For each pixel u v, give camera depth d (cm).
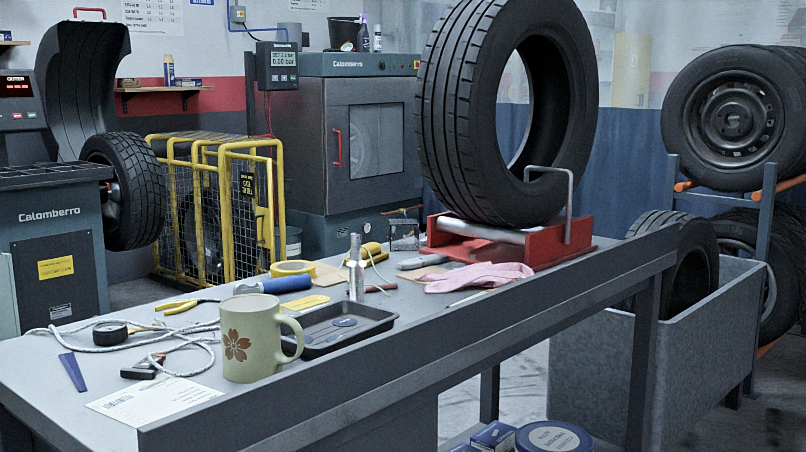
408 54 518.1
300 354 118.7
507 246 201.9
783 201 404.1
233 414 95.7
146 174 366.2
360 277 156.6
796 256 318.7
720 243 336.3
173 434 89.2
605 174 470.9
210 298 158.5
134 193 361.1
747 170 306.5
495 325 139.6
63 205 344.7
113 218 398.3
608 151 467.5
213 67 498.1
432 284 166.9
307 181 489.3
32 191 333.3
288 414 103.0
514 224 186.6
